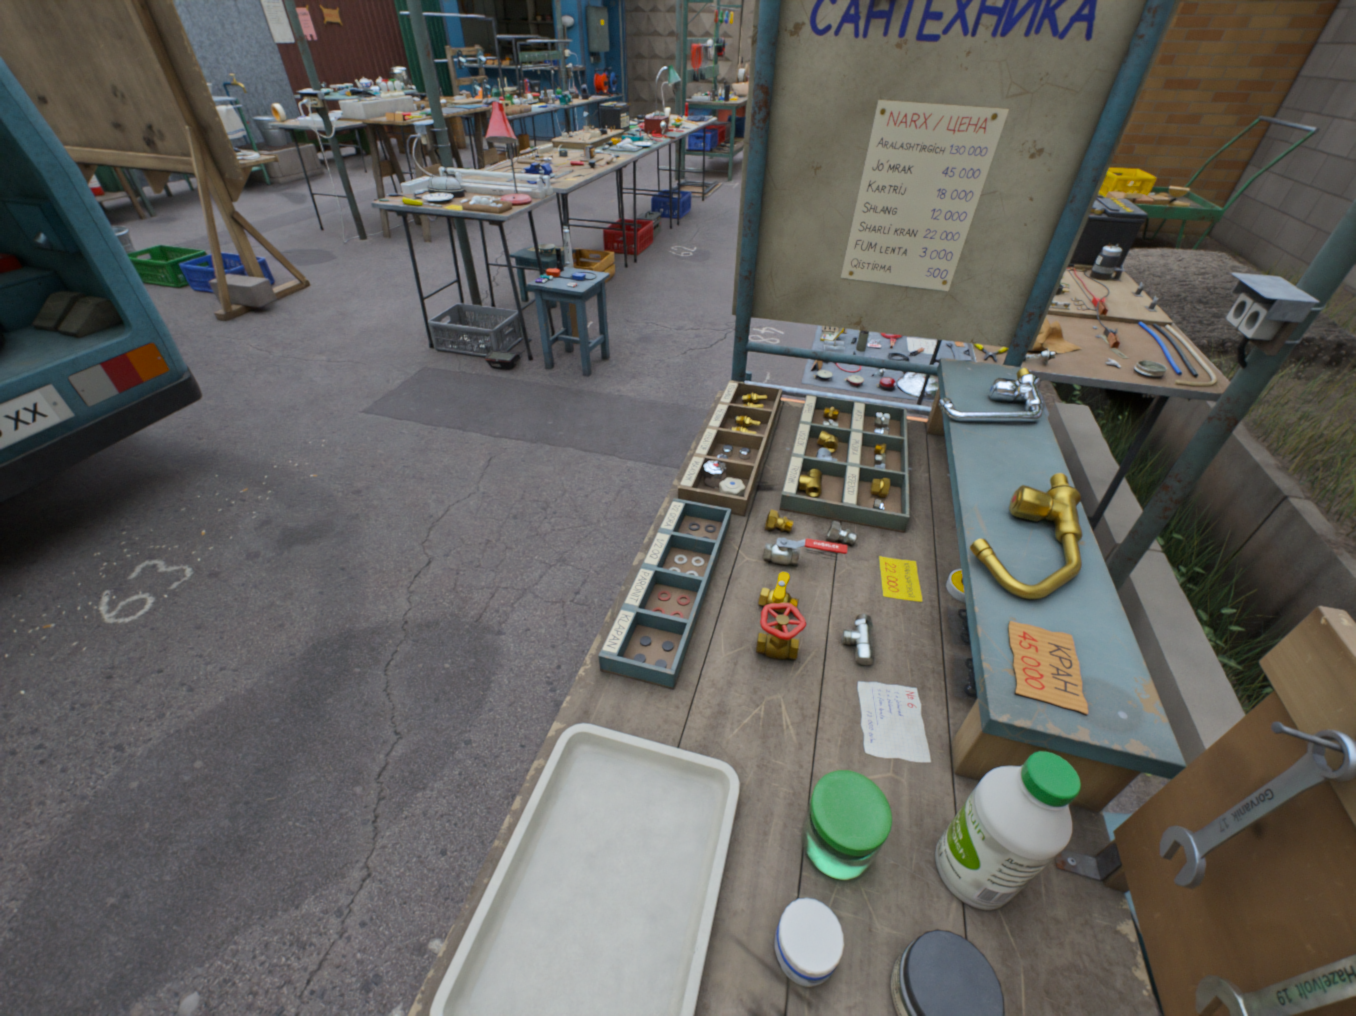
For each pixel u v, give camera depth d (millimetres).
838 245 1163
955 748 655
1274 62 4685
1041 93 947
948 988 459
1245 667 2117
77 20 3056
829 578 875
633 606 785
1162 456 2861
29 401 1797
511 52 10234
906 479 1016
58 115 3431
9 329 2024
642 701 710
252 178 6575
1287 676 390
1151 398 3142
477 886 555
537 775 638
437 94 2972
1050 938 531
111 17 2998
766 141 1071
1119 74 895
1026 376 1014
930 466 1107
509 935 523
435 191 2879
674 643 773
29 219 1923
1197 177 5217
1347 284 3836
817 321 1265
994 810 478
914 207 1088
